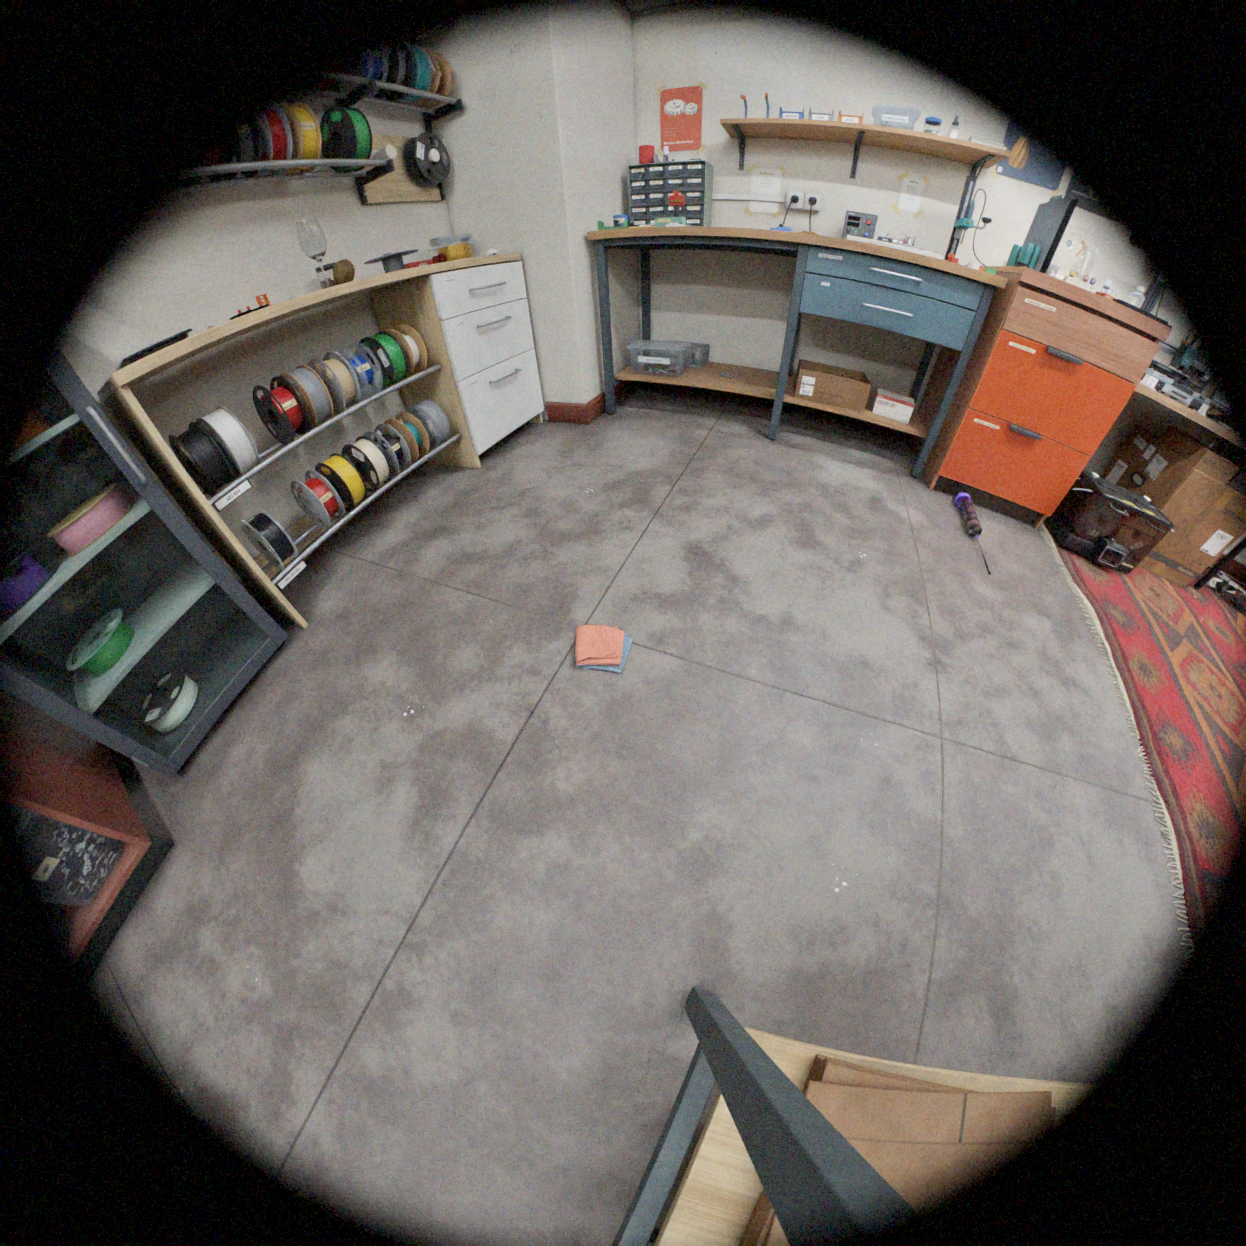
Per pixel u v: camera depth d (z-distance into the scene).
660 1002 0.496
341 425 1.216
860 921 0.547
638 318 1.927
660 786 0.736
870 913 0.553
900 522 1.272
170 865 0.566
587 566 1.137
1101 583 1.062
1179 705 0.695
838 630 0.959
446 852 0.655
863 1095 0.234
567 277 1.290
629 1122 0.375
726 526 1.243
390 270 0.928
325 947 0.521
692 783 0.737
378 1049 0.422
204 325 0.643
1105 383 0.768
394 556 1.227
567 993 0.507
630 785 0.740
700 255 1.558
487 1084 0.406
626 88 0.939
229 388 0.790
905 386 1.648
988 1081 0.234
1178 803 0.526
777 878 0.613
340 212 0.803
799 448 1.638
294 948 0.510
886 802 0.678
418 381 1.318
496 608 1.046
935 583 1.065
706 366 1.909
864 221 1.031
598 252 1.276
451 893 0.607
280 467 1.053
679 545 1.184
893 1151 0.191
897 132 0.727
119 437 0.426
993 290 0.830
